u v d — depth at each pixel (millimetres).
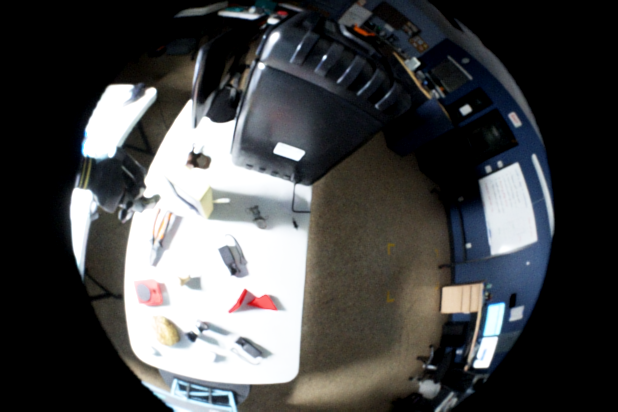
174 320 358
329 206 1529
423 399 1322
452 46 2173
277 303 542
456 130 2733
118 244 639
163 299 362
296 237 641
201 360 349
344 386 1091
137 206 206
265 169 569
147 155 873
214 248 496
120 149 140
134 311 281
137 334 252
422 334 1762
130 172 195
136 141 820
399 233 1914
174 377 392
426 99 1666
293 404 843
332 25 264
